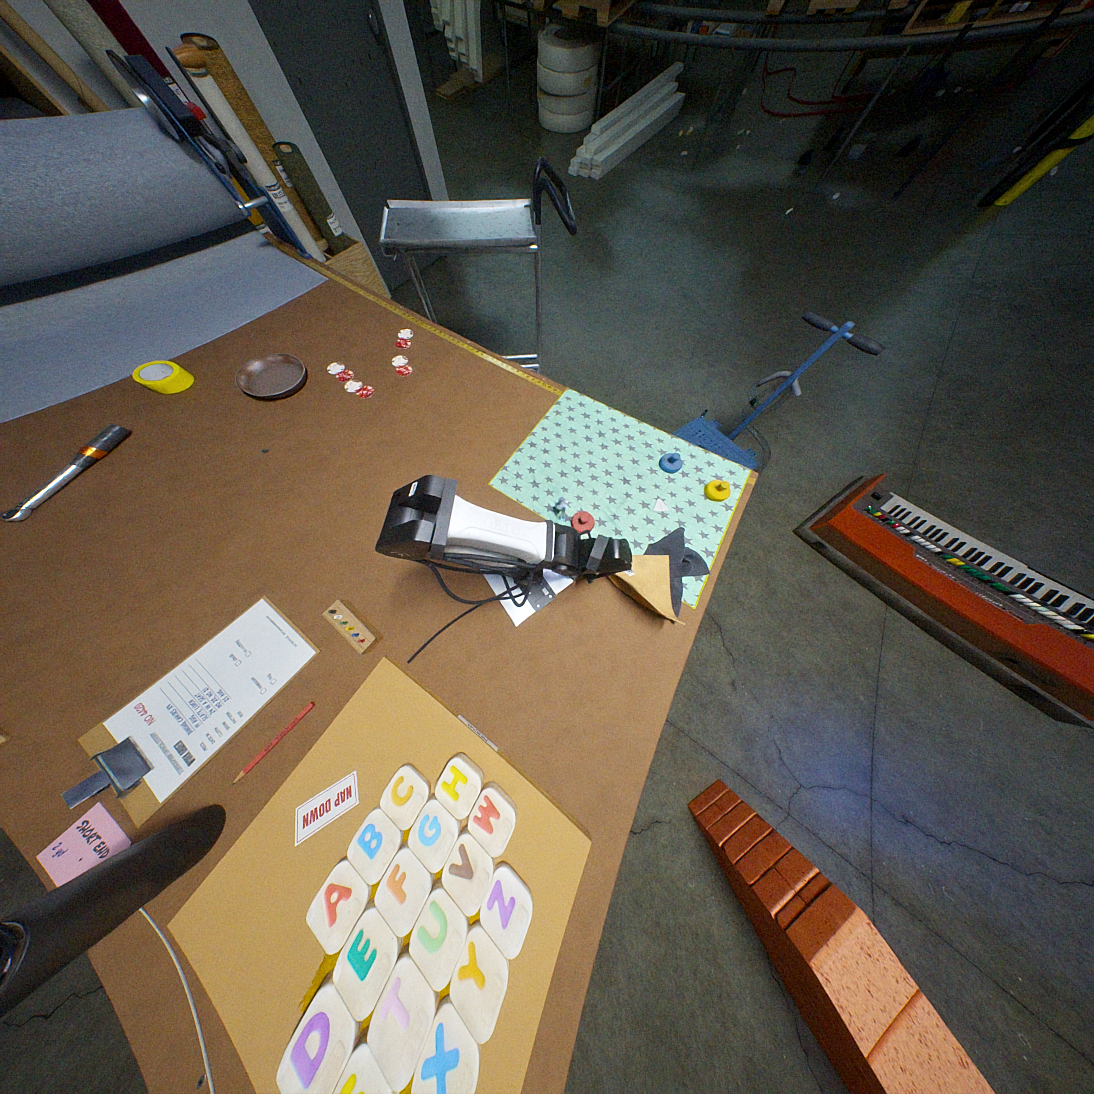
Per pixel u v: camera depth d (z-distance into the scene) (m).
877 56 3.733
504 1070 0.394
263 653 0.588
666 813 1.164
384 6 1.994
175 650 0.598
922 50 3.640
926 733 1.290
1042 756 1.280
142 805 0.507
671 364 2.258
